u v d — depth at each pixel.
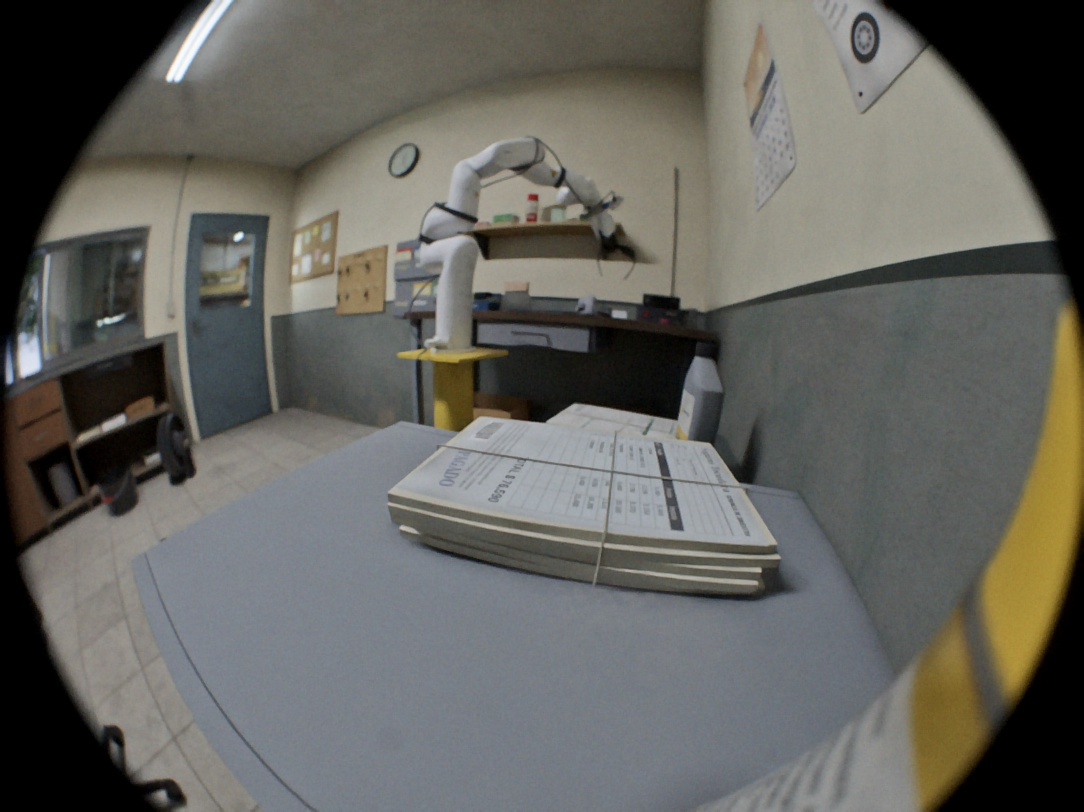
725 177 0.880
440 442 0.458
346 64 0.838
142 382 1.206
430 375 2.160
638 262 1.547
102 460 0.846
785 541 0.262
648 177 1.367
